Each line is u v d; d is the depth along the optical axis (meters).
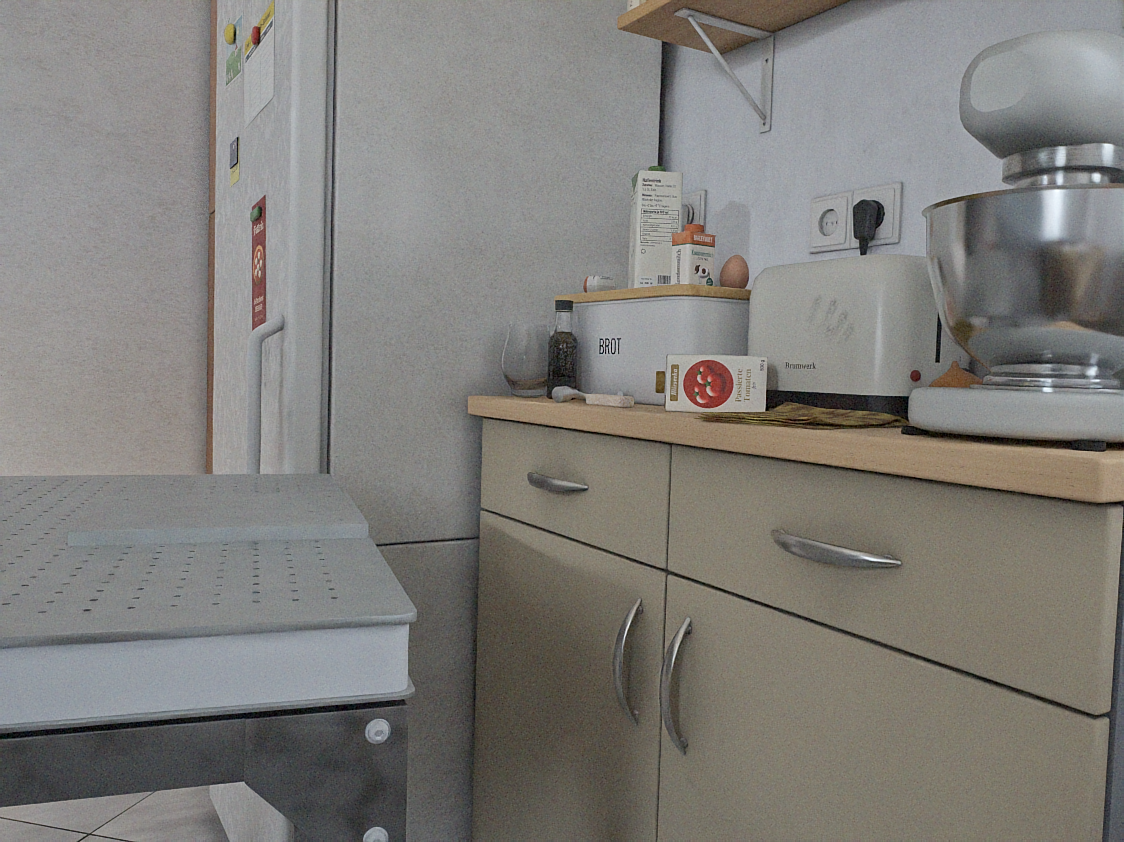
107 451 2.347
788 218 1.417
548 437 1.290
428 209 1.435
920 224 1.211
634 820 1.113
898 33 1.240
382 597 0.629
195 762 0.559
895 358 1.020
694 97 1.612
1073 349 0.720
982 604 0.712
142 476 1.211
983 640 0.711
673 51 1.664
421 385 1.447
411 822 1.486
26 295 2.236
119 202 2.326
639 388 1.304
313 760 0.578
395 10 1.388
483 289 1.491
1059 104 0.699
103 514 0.845
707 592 0.995
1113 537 0.633
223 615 0.573
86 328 2.306
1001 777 0.699
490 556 1.448
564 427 1.210
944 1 1.179
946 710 0.740
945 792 0.741
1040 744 0.672
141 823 1.871
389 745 0.593
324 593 0.635
